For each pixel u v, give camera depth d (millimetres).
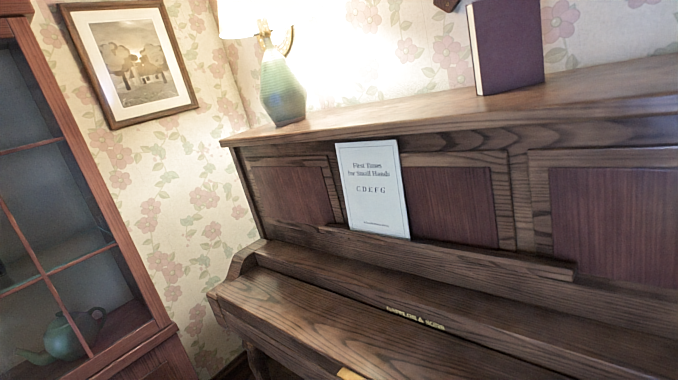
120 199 1344
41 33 1161
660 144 461
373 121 746
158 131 1433
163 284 1470
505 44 674
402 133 684
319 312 893
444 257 768
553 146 546
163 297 1472
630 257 525
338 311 878
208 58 1571
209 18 1568
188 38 1505
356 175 835
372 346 742
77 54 1232
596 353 549
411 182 743
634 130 473
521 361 624
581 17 736
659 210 479
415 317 782
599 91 499
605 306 588
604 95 471
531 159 568
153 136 1420
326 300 934
